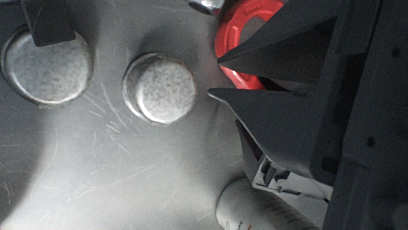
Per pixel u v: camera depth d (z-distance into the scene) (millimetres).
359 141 71
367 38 78
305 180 263
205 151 349
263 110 107
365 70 74
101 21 274
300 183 263
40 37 185
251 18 334
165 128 322
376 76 72
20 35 227
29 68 230
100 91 287
